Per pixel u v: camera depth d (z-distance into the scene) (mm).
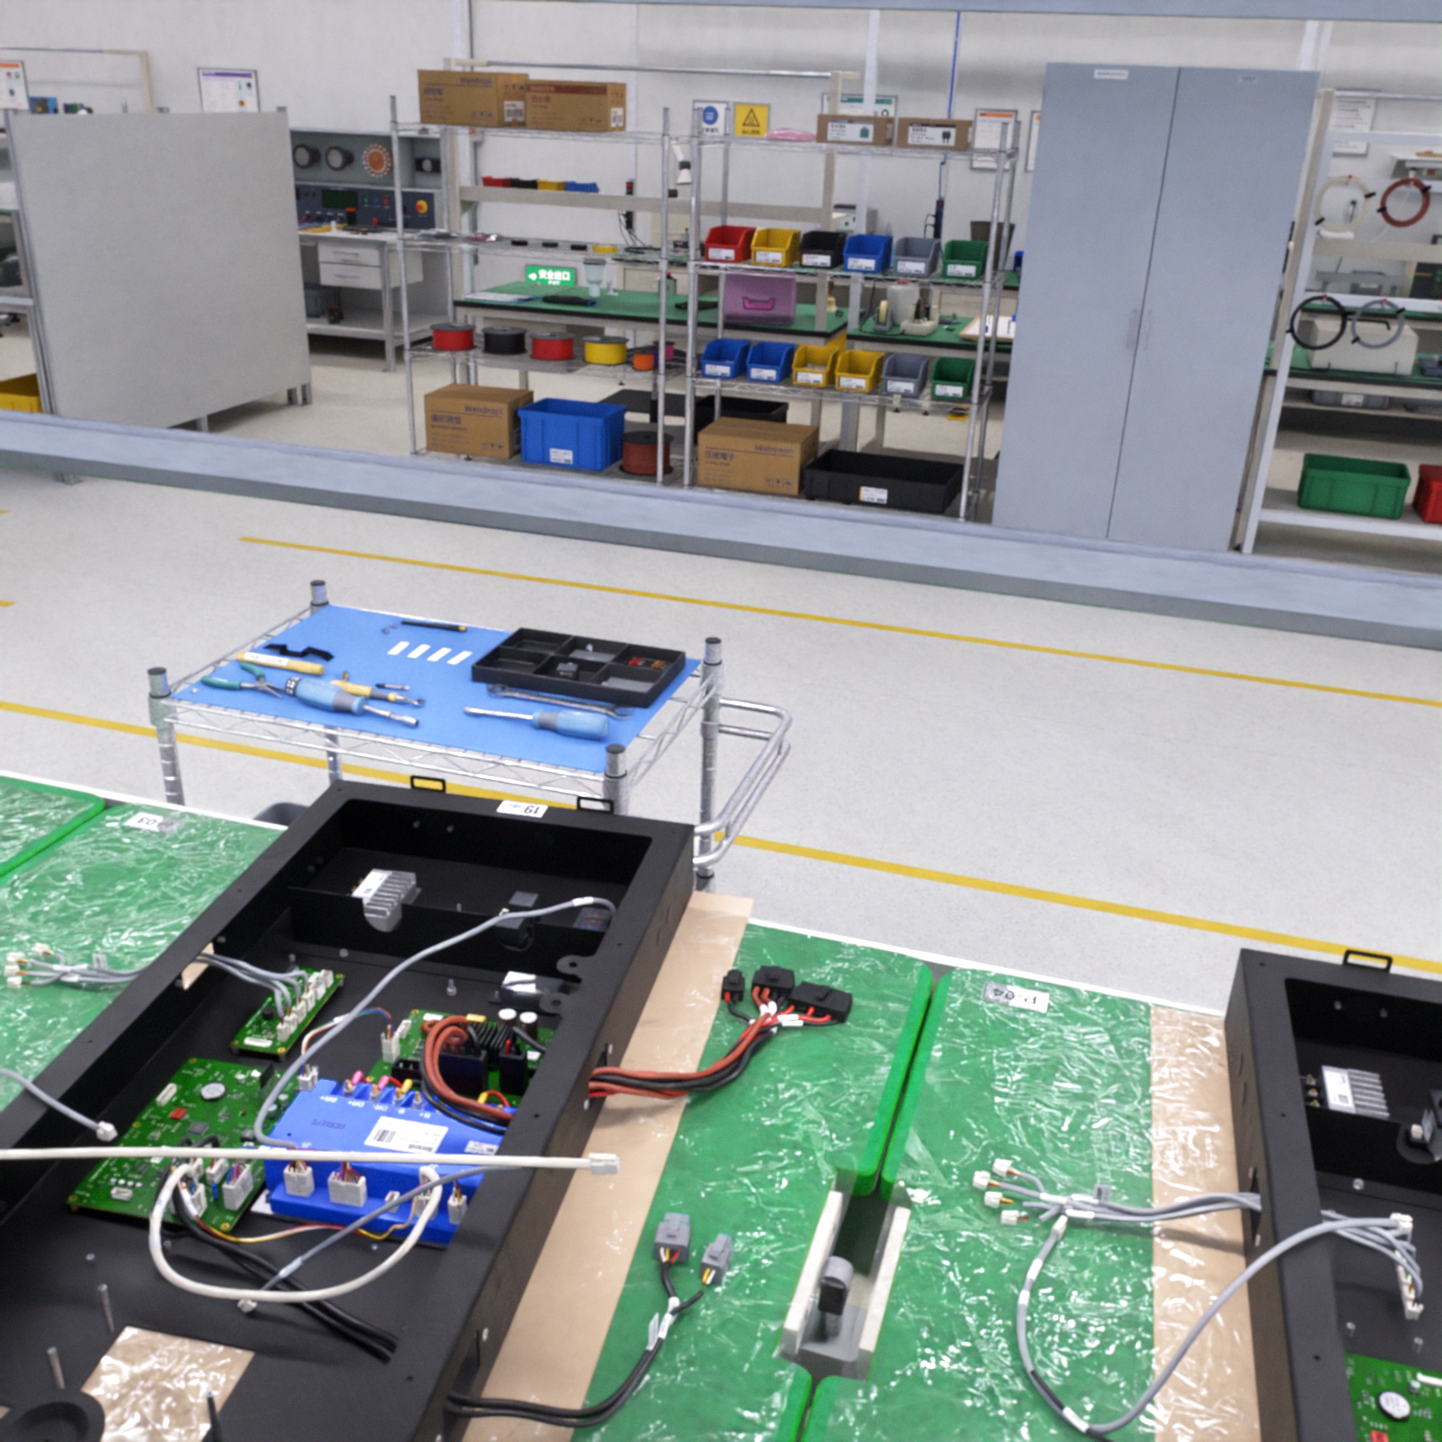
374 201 8853
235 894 1473
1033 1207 1228
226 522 5700
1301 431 8014
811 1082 1389
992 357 5714
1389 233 7643
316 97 9142
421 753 3836
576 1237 1188
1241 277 4947
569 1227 1198
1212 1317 1134
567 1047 1261
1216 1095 1388
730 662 4517
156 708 1923
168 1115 1288
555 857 1707
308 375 7674
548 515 717
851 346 6218
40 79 9678
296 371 7561
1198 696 4397
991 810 3650
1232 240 4909
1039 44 7785
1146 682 4487
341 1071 1371
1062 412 5310
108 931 1585
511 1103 1319
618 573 5289
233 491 769
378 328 8848
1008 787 3774
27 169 5596
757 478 5833
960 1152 1305
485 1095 1290
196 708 1905
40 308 5798
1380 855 3504
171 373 6603
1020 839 3514
